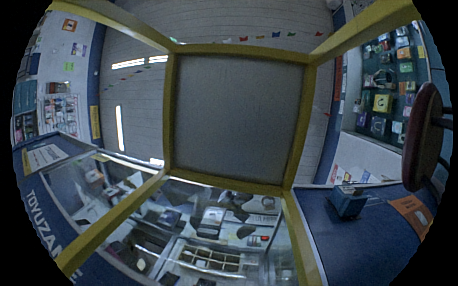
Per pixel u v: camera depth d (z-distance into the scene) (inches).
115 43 90.74
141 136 104.48
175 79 16.23
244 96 15.75
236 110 16.22
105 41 91.79
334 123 72.69
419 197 9.14
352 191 13.90
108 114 106.79
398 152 22.04
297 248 8.20
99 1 3.88
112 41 90.74
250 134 16.58
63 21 35.16
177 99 17.02
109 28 88.29
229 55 14.63
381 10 2.48
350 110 51.31
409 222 6.21
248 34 76.95
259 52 13.33
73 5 2.26
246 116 16.20
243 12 73.78
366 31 4.32
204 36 80.94
